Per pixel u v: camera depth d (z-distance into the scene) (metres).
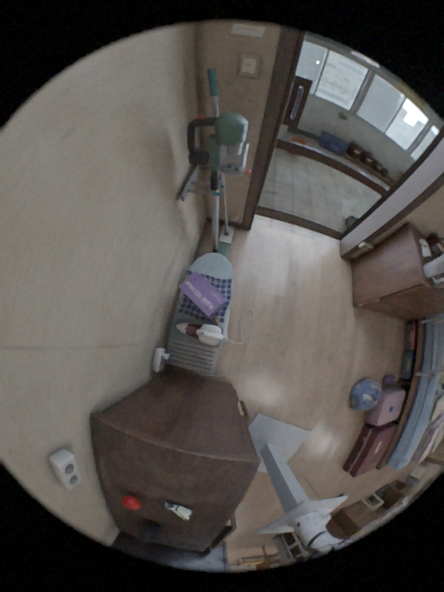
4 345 0.091
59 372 0.217
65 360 0.239
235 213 1.200
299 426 1.013
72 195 0.185
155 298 0.714
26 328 0.143
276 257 1.308
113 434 0.287
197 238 1.210
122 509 0.174
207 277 1.028
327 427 1.003
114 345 0.441
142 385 0.689
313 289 1.262
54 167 0.117
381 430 0.778
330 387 1.090
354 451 0.877
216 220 0.869
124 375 0.514
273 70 0.195
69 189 0.172
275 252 1.318
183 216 0.799
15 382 0.098
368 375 1.109
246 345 1.152
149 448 0.288
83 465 0.193
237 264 1.280
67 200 0.178
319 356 1.146
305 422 1.021
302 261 1.312
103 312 0.373
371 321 1.223
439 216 0.394
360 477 0.763
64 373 0.232
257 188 0.905
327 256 1.338
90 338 0.327
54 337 0.211
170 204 0.611
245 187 0.927
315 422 1.019
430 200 0.371
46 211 0.144
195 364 0.918
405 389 1.053
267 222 1.382
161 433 0.359
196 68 0.210
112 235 0.343
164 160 0.434
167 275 0.801
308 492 0.784
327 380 1.103
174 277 0.914
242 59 0.158
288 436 0.980
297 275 1.282
